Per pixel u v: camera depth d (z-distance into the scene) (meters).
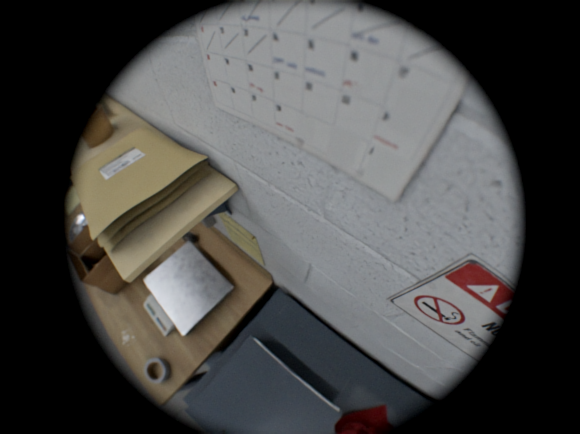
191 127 0.393
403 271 0.271
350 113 0.165
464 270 0.194
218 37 0.187
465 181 0.140
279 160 0.280
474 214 0.151
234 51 0.190
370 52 0.122
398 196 0.186
